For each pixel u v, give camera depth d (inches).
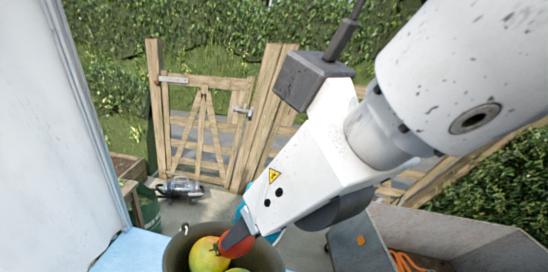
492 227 37.89
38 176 16.74
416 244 45.87
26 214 16.63
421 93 3.00
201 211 83.17
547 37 2.16
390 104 3.32
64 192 19.60
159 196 80.24
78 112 18.28
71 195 20.56
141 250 29.35
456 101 2.82
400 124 3.51
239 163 80.59
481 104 2.73
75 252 23.97
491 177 54.24
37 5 13.04
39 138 15.96
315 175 4.54
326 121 4.43
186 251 20.64
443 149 3.34
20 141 14.62
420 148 3.64
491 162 52.49
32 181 16.54
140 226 49.45
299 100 5.18
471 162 56.87
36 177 16.64
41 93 15.29
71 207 21.00
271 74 56.48
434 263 45.83
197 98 66.66
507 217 47.81
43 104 15.71
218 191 94.29
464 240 41.53
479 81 2.60
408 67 3.04
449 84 2.77
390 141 3.86
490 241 39.97
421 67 2.91
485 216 52.51
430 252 46.26
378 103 3.65
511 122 2.83
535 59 2.29
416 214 40.68
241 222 8.43
